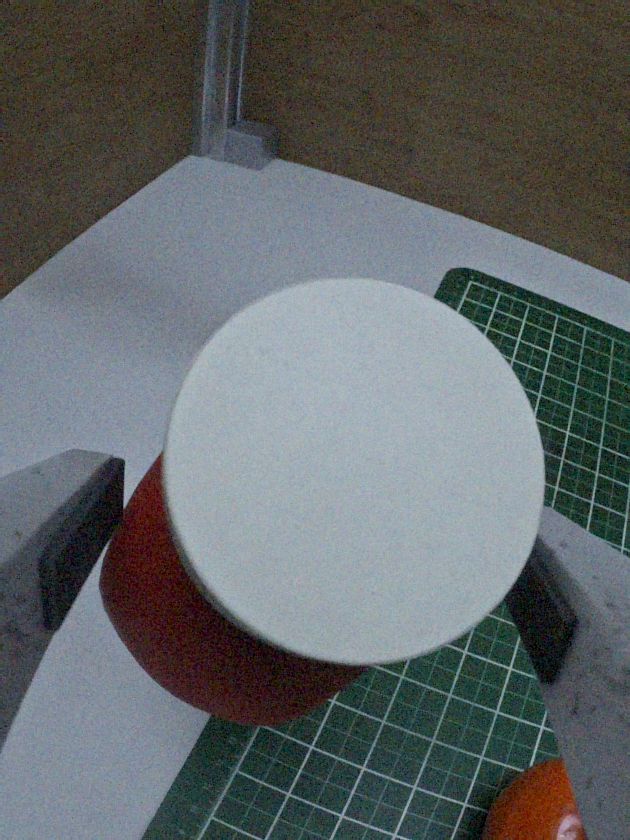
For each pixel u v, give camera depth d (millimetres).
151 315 458
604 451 419
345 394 80
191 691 102
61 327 440
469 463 81
